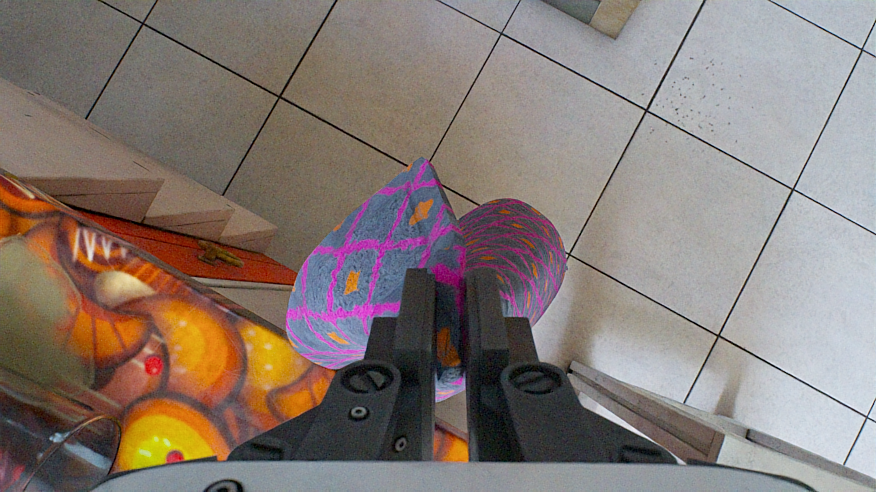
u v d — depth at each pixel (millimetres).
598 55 1192
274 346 322
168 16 1211
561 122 1183
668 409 634
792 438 1132
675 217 1166
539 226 413
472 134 1184
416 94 1191
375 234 203
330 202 1178
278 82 1197
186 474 77
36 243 328
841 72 1183
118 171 503
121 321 324
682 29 1193
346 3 1207
